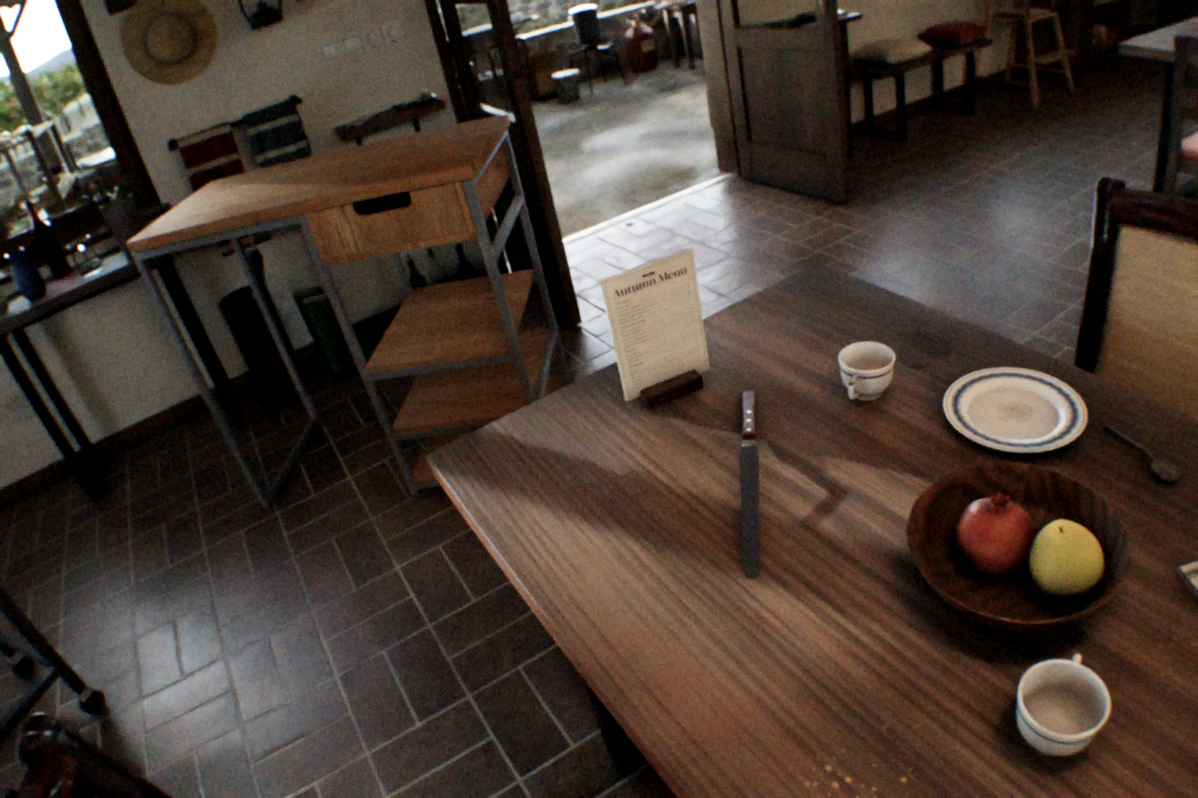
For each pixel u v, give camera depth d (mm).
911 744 673
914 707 704
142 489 2705
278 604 2070
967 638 756
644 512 1019
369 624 1953
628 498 1048
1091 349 1317
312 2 2760
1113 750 613
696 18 7088
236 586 2162
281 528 2361
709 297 3119
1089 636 719
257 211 1883
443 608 1960
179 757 1662
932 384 1129
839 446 1054
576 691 1676
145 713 1791
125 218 2432
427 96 2964
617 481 1082
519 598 1946
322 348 3144
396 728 1664
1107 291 1276
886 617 802
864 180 3905
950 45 4318
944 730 676
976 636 755
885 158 4135
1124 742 616
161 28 2413
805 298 1418
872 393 1106
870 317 1321
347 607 2019
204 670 1895
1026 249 2984
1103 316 1293
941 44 4353
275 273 3102
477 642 1845
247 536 2356
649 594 898
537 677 1726
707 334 1374
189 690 1842
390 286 3402
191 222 1946
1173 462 887
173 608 2121
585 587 926
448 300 2410
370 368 2135
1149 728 619
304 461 2662
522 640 1827
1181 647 677
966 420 1017
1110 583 704
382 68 3009
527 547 1003
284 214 1885
